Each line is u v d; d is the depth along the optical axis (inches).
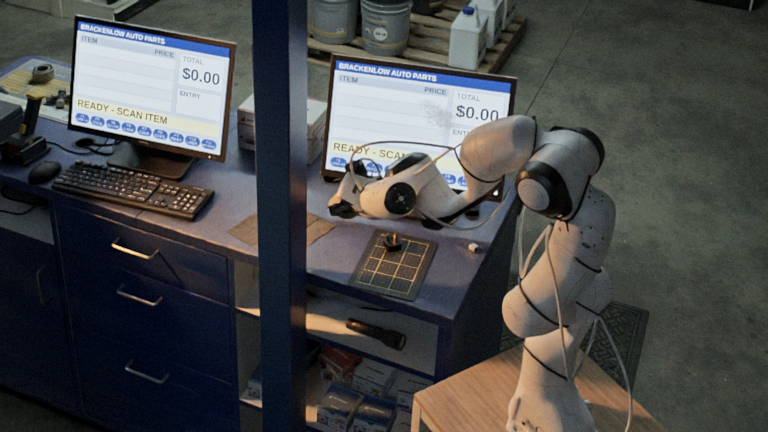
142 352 108.59
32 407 125.37
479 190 75.62
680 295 150.99
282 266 88.44
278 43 78.03
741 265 158.44
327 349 108.71
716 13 253.77
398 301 89.64
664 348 140.23
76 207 102.68
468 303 92.99
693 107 206.62
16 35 223.88
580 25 242.96
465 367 98.72
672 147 191.30
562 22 244.16
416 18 231.14
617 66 222.88
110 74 105.63
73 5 230.90
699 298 150.54
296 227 87.52
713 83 217.22
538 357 77.16
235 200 102.93
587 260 70.61
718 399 131.77
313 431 102.23
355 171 85.15
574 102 206.33
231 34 229.38
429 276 93.03
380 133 100.14
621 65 223.45
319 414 102.13
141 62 104.39
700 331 143.80
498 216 102.38
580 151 69.76
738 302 150.09
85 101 106.97
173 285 101.63
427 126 99.12
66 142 111.82
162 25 232.24
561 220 69.69
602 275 76.76
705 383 134.35
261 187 85.39
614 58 226.64
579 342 76.78
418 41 219.61
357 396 103.11
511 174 179.99
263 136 82.81
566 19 245.97
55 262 108.18
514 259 157.28
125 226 100.81
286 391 95.49
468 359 99.39
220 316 100.65
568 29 240.44
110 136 106.79
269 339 93.31
